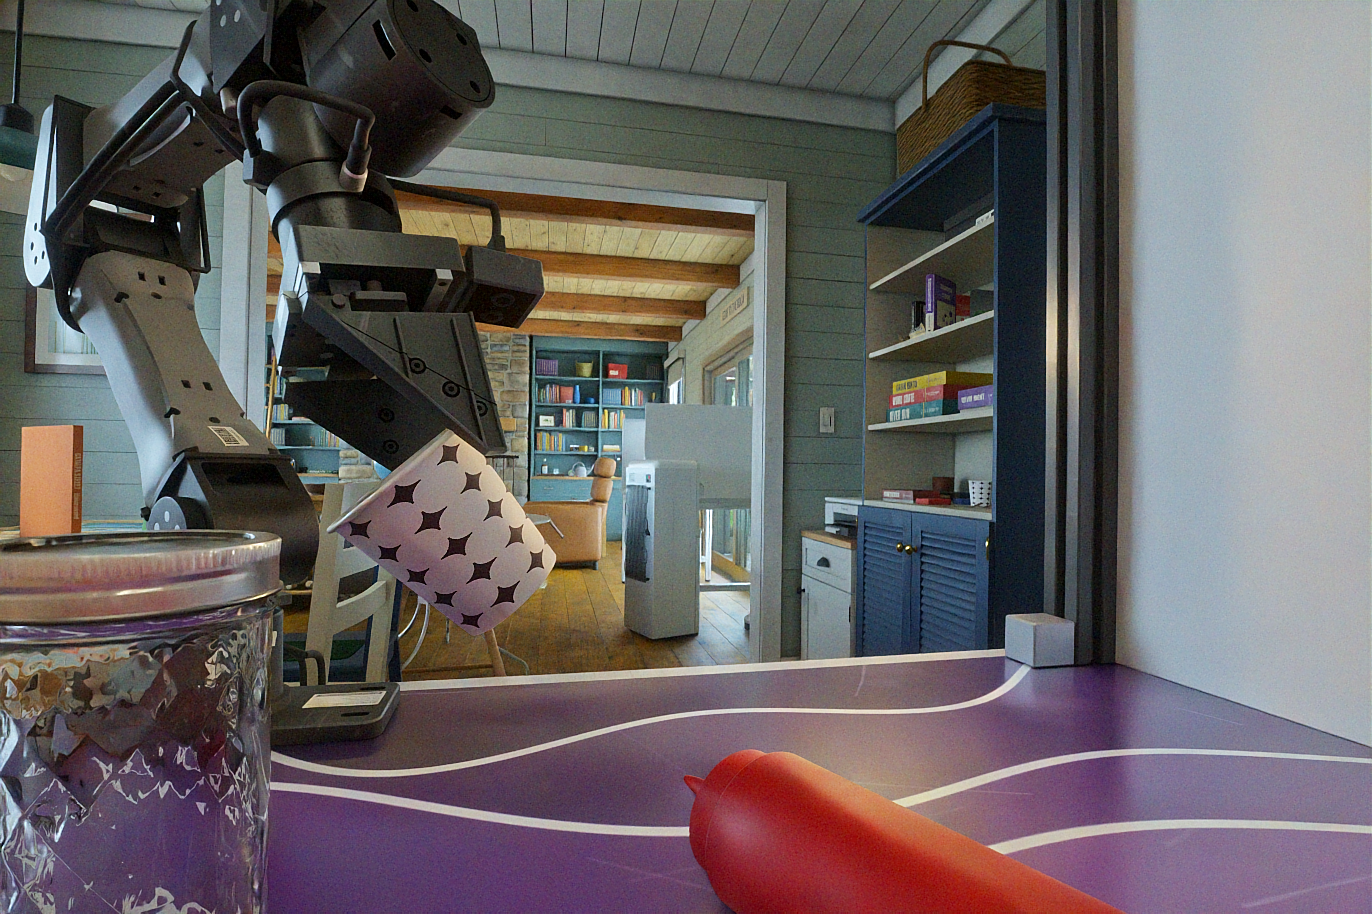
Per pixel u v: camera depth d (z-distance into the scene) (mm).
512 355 8728
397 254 306
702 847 235
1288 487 432
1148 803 320
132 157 428
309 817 297
